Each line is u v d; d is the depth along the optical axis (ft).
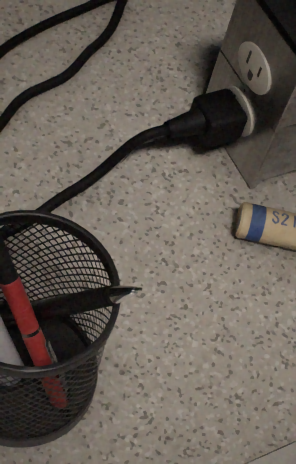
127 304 1.685
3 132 1.855
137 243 1.761
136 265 1.734
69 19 2.064
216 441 1.564
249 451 1.564
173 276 1.734
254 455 1.561
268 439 1.582
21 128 1.868
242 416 1.598
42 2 2.081
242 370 1.648
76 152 1.857
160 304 1.696
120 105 1.946
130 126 1.918
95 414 1.556
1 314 1.516
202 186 1.863
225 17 2.153
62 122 1.894
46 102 1.917
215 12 2.157
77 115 1.911
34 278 1.545
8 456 1.489
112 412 1.563
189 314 1.695
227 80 1.829
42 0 2.084
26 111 1.895
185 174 1.873
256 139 1.792
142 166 1.866
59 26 2.046
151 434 1.552
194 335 1.672
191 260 1.761
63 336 1.616
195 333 1.675
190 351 1.653
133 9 2.116
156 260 1.747
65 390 1.481
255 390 1.630
